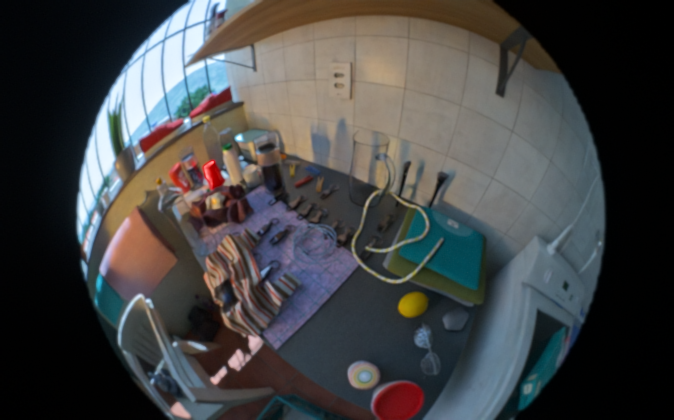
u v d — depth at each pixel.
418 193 0.565
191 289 0.880
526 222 0.349
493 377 0.166
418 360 0.279
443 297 0.372
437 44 0.233
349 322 0.348
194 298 0.915
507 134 0.273
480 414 0.087
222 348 0.864
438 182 0.446
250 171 0.629
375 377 0.214
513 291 0.310
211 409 0.267
